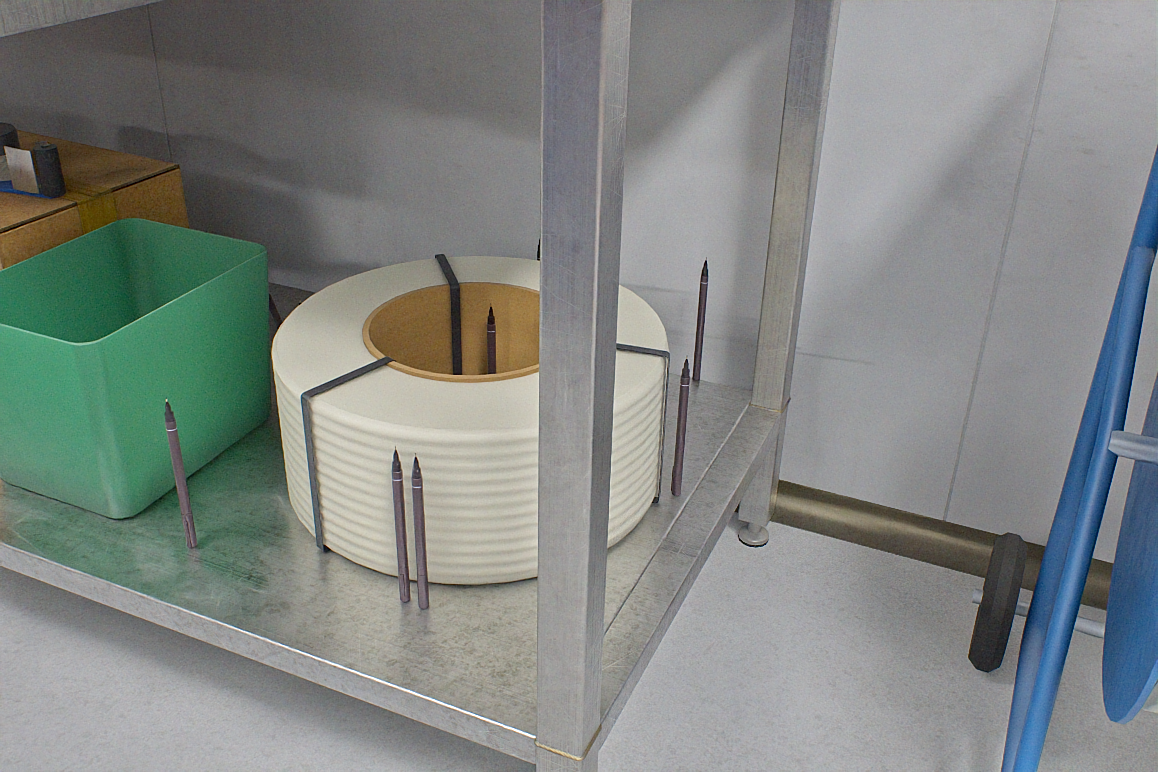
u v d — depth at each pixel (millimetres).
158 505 1107
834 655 1230
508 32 1344
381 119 1473
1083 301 1204
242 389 1190
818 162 1178
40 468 1090
